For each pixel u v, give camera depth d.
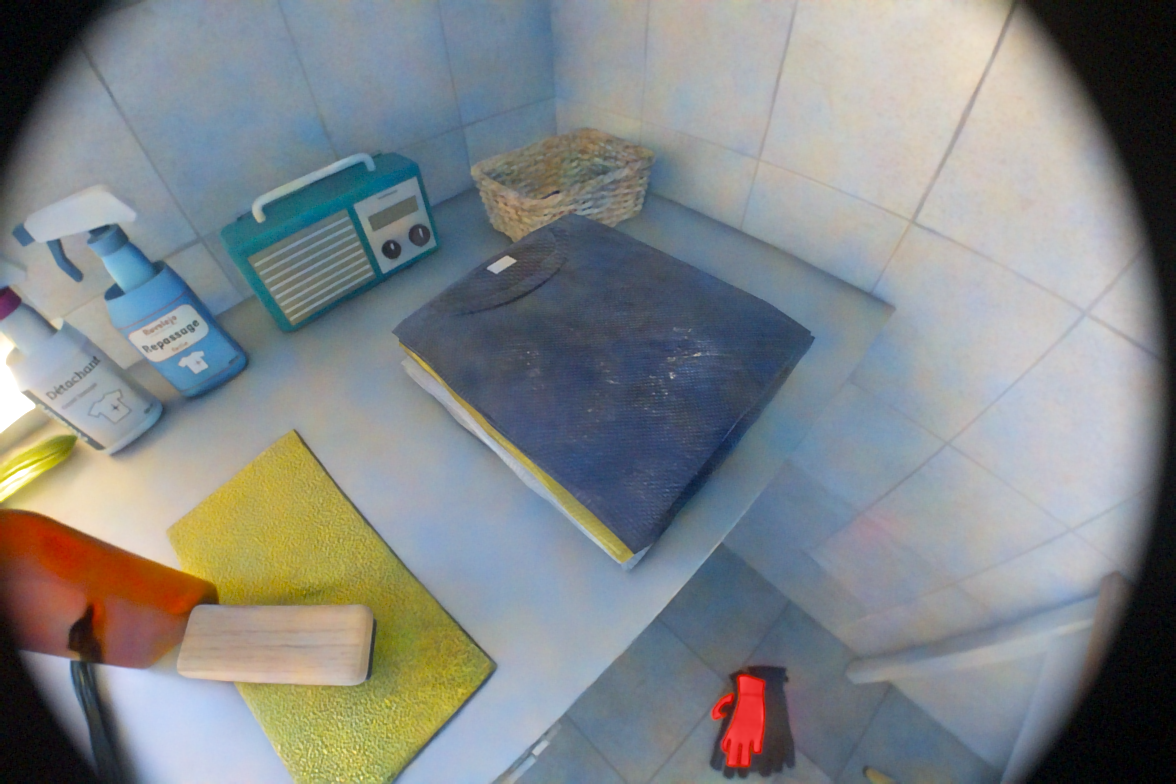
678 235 0.577
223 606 0.258
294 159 0.486
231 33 0.362
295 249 0.430
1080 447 0.379
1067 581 0.454
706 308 0.365
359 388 0.428
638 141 0.631
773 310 0.368
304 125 0.471
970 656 0.586
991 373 0.429
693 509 0.335
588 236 0.446
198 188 0.428
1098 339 0.322
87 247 0.374
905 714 0.870
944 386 0.484
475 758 0.236
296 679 0.230
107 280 0.406
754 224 0.570
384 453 0.379
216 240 0.474
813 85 0.409
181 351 0.388
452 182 0.665
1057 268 0.326
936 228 0.399
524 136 0.705
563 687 0.261
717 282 0.389
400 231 0.512
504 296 0.393
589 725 0.925
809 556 0.907
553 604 0.295
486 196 0.549
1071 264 0.314
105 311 0.419
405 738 0.241
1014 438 0.441
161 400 0.431
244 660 0.234
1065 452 0.396
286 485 0.358
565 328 0.364
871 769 0.793
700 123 0.538
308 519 0.338
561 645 0.278
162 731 0.235
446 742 0.242
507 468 0.365
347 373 0.442
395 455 0.377
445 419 0.400
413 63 0.513
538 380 0.335
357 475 0.366
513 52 0.596
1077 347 0.342
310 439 0.391
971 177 0.347
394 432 0.393
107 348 0.440
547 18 0.595
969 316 0.419
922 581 0.679
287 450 0.381
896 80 0.348
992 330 0.406
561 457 0.295
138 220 0.399
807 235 0.521
